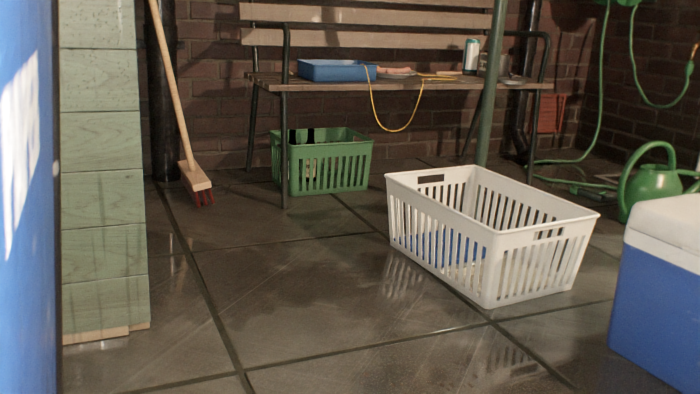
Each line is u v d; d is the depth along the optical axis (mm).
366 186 2393
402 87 2198
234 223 1981
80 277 1223
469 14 2668
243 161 2590
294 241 1868
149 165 2435
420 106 2851
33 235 264
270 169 2609
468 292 1563
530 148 2526
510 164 2916
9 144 183
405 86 2201
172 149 2329
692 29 2637
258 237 1880
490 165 2875
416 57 2764
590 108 3195
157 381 1169
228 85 2463
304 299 1512
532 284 1628
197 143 2485
